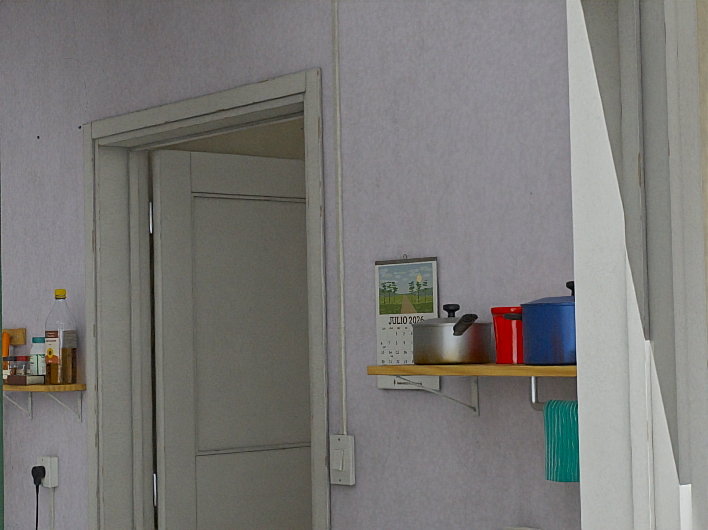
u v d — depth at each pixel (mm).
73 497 4428
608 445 2000
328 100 3543
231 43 3846
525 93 3056
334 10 3517
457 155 3205
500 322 2918
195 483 4447
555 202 2990
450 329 2967
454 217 3209
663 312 1933
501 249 3102
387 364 3354
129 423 4363
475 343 2977
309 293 3584
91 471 4327
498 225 3109
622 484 1981
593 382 2022
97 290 4335
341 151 3504
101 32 4344
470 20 3183
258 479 4602
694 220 1959
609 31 2008
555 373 2646
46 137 4583
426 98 3283
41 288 4596
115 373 4342
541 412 3012
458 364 2970
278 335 4695
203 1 3947
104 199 4347
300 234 4774
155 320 4423
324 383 3521
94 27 4375
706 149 1998
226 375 4556
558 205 2983
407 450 3315
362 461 3430
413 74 3316
